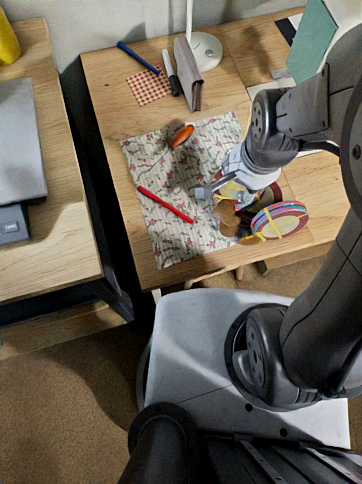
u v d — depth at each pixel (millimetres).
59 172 634
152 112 814
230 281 1441
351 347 257
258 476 316
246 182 494
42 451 1235
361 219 177
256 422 466
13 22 760
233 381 482
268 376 351
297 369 309
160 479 213
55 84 702
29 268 573
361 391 358
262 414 469
